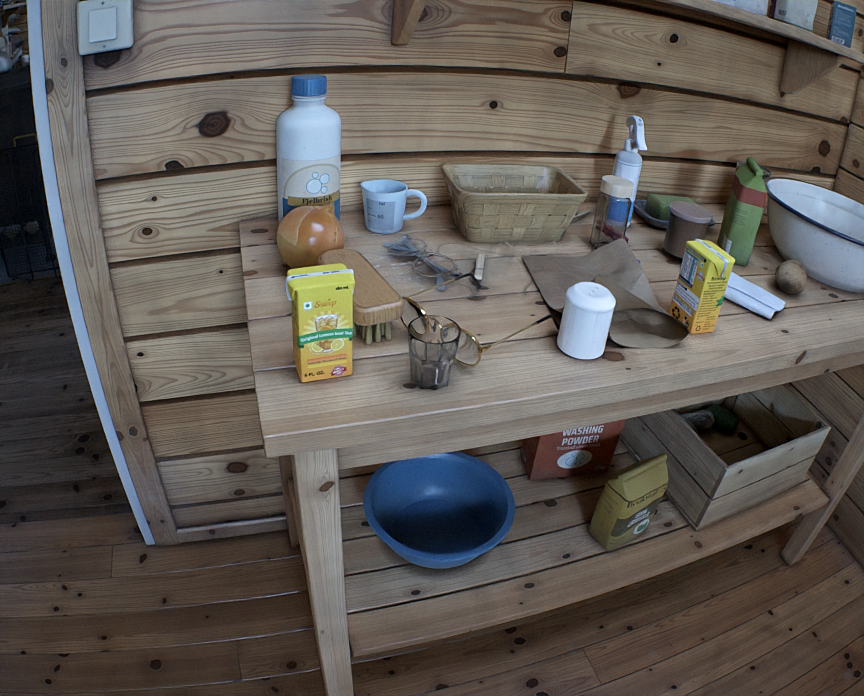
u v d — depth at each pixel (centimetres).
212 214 90.0
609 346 68.9
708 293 69.4
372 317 63.3
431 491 112.0
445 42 85.3
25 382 165.2
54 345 182.4
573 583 97.6
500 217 86.7
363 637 87.2
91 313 90.7
